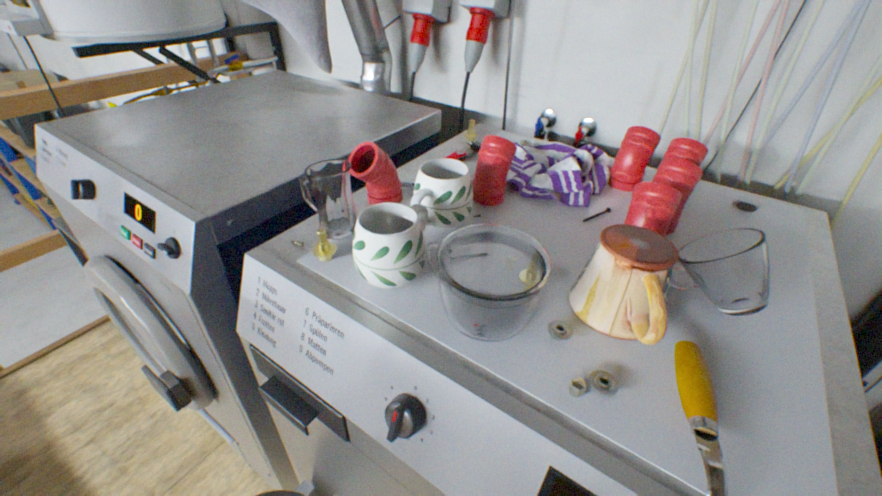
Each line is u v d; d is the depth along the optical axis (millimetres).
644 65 995
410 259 469
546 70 1138
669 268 416
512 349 437
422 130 1056
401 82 1455
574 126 1168
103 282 851
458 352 432
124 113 1022
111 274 855
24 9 1213
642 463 344
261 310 563
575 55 1076
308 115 1038
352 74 1575
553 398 390
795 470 340
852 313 990
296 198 783
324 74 1666
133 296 835
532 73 1165
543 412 381
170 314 838
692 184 588
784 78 769
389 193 656
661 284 422
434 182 561
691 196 724
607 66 1044
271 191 728
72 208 911
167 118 999
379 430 471
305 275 533
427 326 461
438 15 1174
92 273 879
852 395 402
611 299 439
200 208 662
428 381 423
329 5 1478
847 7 761
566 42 1073
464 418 405
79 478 1255
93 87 1478
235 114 1033
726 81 917
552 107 1179
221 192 706
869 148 834
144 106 1069
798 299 510
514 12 1070
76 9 1164
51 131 916
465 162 821
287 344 542
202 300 695
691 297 509
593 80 1079
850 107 757
